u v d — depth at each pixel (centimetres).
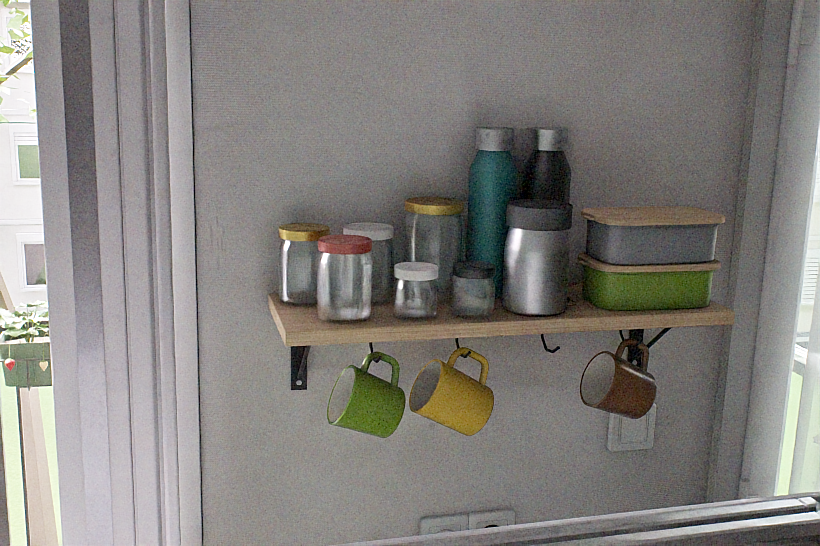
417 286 143.5
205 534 143.9
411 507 151.6
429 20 135.0
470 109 139.4
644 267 131.6
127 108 62.8
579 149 145.1
